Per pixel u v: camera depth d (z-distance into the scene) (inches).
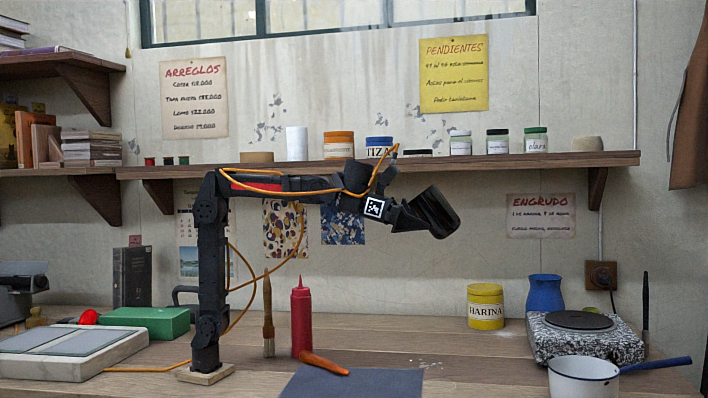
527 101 63.28
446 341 56.95
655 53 60.07
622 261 62.10
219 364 49.29
